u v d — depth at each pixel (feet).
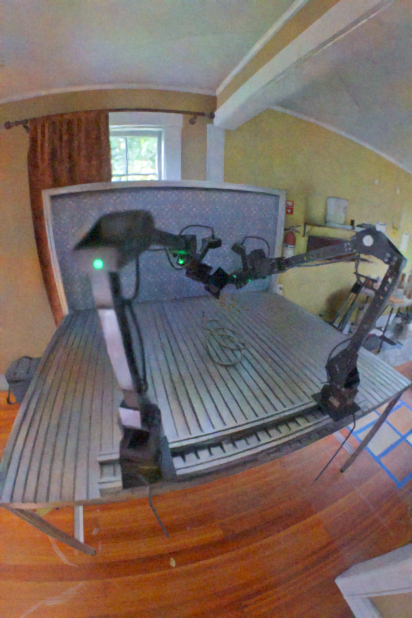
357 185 6.255
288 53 1.701
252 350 3.511
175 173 4.757
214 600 2.045
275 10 1.381
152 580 2.297
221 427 2.108
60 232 3.945
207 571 2.481
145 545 2.833
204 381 2.868
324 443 4.723
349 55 1.303
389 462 3.935
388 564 1.392
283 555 2.642
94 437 2.018
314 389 2.694
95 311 4.871
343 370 2.049
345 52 1.276
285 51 1.722
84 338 3.736
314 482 3.866
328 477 3.920
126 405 1.462
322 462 4.271
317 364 3.168
